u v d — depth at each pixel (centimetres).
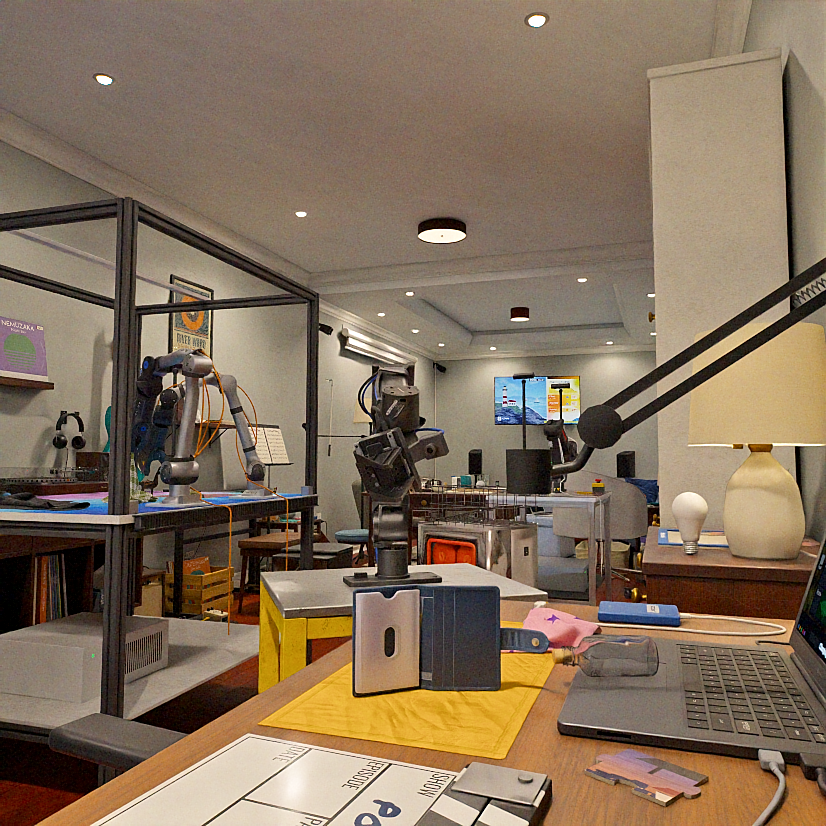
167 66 299.9
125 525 196.3
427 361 979.2
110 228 414.8
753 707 62.6
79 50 288.3
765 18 213.0
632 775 50.9
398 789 48.4
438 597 70.6
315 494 308.3
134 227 200.7
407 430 113.0
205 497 280.0
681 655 79.1
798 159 169.1
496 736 58.5
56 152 373.4
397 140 369.2
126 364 196.4
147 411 244.6
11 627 307.9
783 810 46.5
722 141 181.4
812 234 155.8
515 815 43.4
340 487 704.9
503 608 109.0
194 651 270.7
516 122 349.2
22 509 214.1
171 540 460.5
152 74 306.2
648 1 256.6
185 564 447.3
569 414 931.3
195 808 45.7
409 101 328.9
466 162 396.5
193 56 292.4
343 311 704.9
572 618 89.5
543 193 442.5
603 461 924.3
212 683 306.0
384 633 69.5
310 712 63.9
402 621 69.8
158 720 262.8
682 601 115.7
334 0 256.5
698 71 184.4
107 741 71.5
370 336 786.8
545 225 503.2
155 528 202.0
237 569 531.2
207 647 276.5
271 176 416.8
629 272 560.8
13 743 241.3
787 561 118.0
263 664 147.3
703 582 114.8
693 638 91.0
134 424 243.6
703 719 59.7
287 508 270.4
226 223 500.4
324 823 43.9
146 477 439.4
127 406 197.2
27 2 258.0
